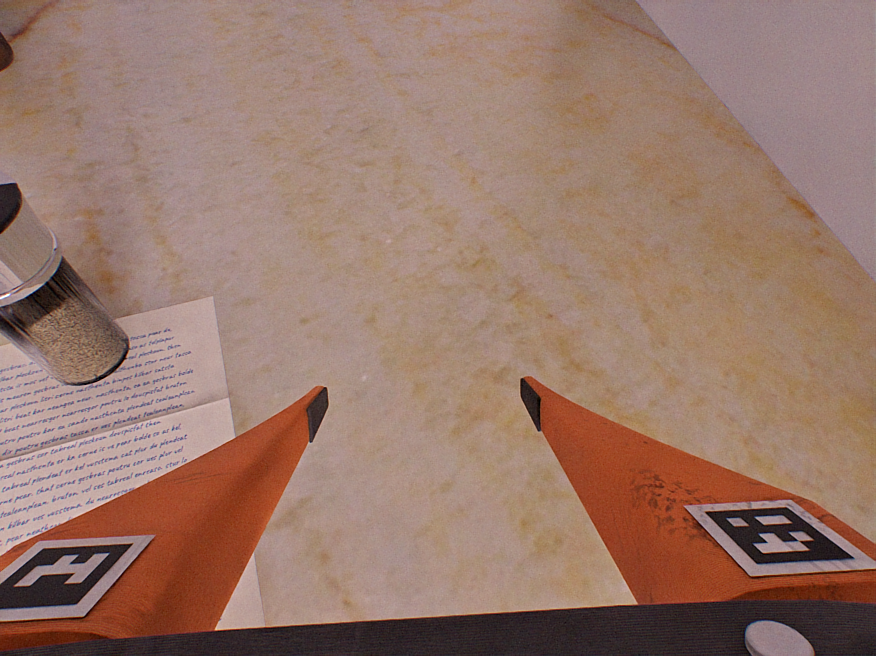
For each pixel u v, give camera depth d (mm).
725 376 321
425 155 418
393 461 280
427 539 260
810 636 53
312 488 270
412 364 313
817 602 58
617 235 382
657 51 524
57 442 276
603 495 106
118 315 321
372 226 373
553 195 401
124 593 71
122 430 281
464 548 258
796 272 371
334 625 56
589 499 116
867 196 366
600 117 459
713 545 76
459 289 346
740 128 461
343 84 464
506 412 300
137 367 302
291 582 246
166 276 339
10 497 259
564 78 489
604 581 254
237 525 100
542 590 250
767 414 308
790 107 414
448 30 524
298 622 237
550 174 414
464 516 267
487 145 429
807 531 78
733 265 372
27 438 276
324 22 519
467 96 465
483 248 367
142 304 326
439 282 349
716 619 55
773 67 423
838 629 54
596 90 481
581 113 460
